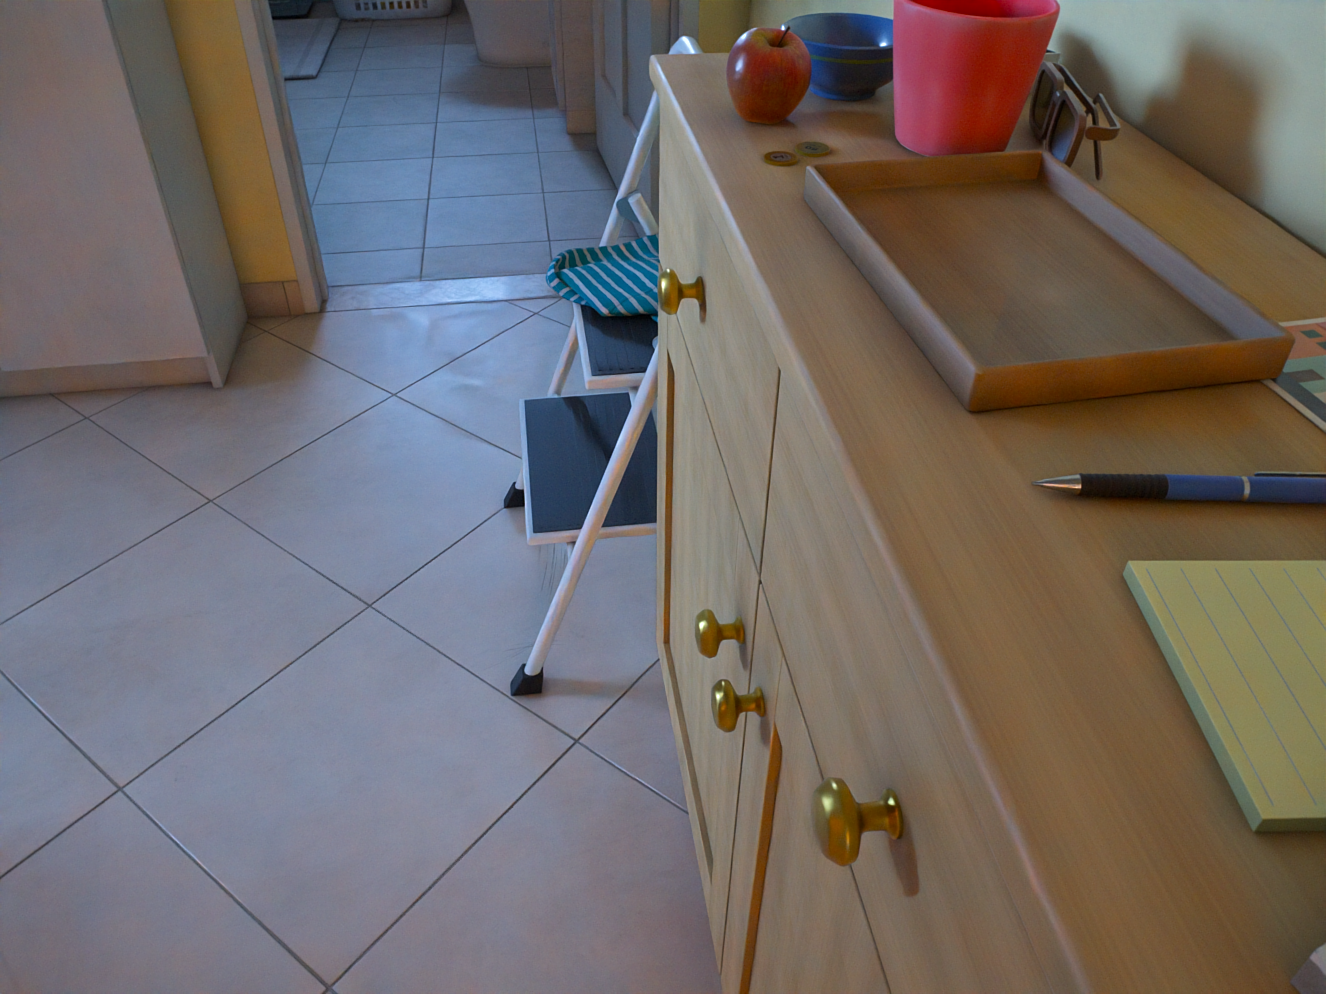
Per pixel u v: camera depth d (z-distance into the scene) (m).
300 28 3.970
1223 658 0.316
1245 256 0.564
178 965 1.055
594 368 1.136
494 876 1.144
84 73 1.532
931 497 0.390
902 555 0.364
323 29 3.932
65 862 1.146
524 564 1.553
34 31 1.484
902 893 0.399
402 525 1.622
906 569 0.358
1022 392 0.433
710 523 0.845
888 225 0.575
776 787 0.664
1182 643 0.321
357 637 1.430
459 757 1.272
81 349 1.818
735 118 0.732
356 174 2.785
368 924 1.097
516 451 1.781
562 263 1.315
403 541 1.592
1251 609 0.334
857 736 0.444
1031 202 0.604
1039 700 0.312
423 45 3.810
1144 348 0.470
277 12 4.121
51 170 1.614
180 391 1.922
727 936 0.889
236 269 2.079
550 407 1.473
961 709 0.310
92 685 1.353
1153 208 0.615
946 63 0.622
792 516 0.529
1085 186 0.584
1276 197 0.613
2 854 1.151
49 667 1.376
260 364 2.000
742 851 0.772
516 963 1.065
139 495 1.673
